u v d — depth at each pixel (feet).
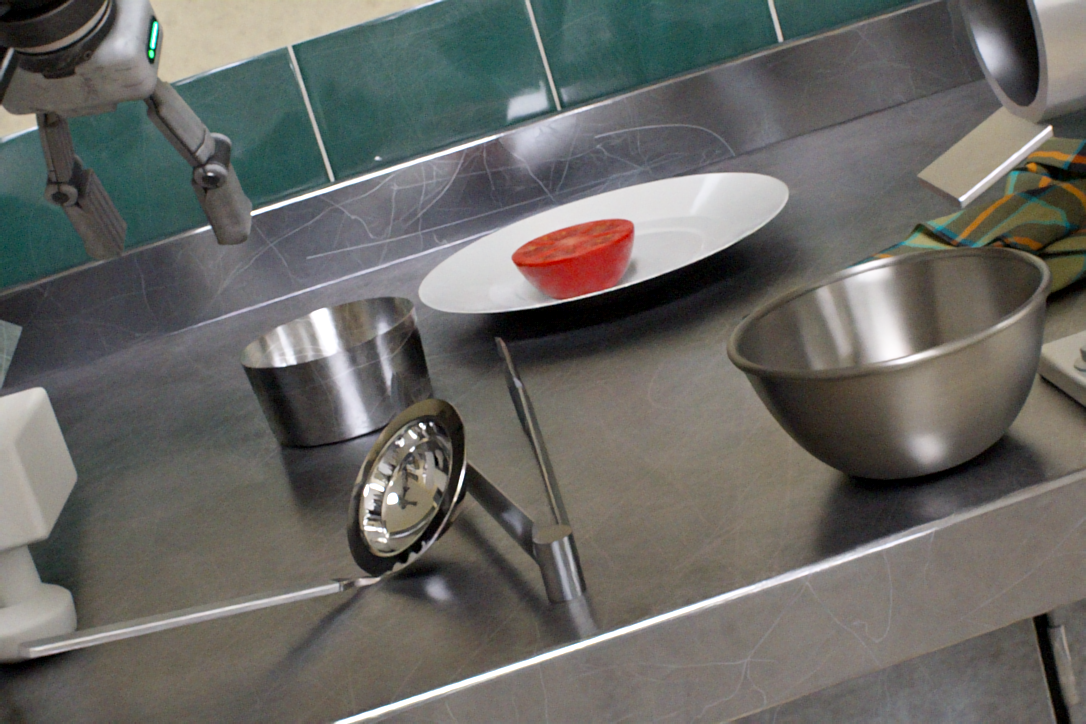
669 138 4.392
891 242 3.527
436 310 3.936
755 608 2.426
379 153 4.373
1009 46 2.623
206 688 2.575
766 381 2.520
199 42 4.267
